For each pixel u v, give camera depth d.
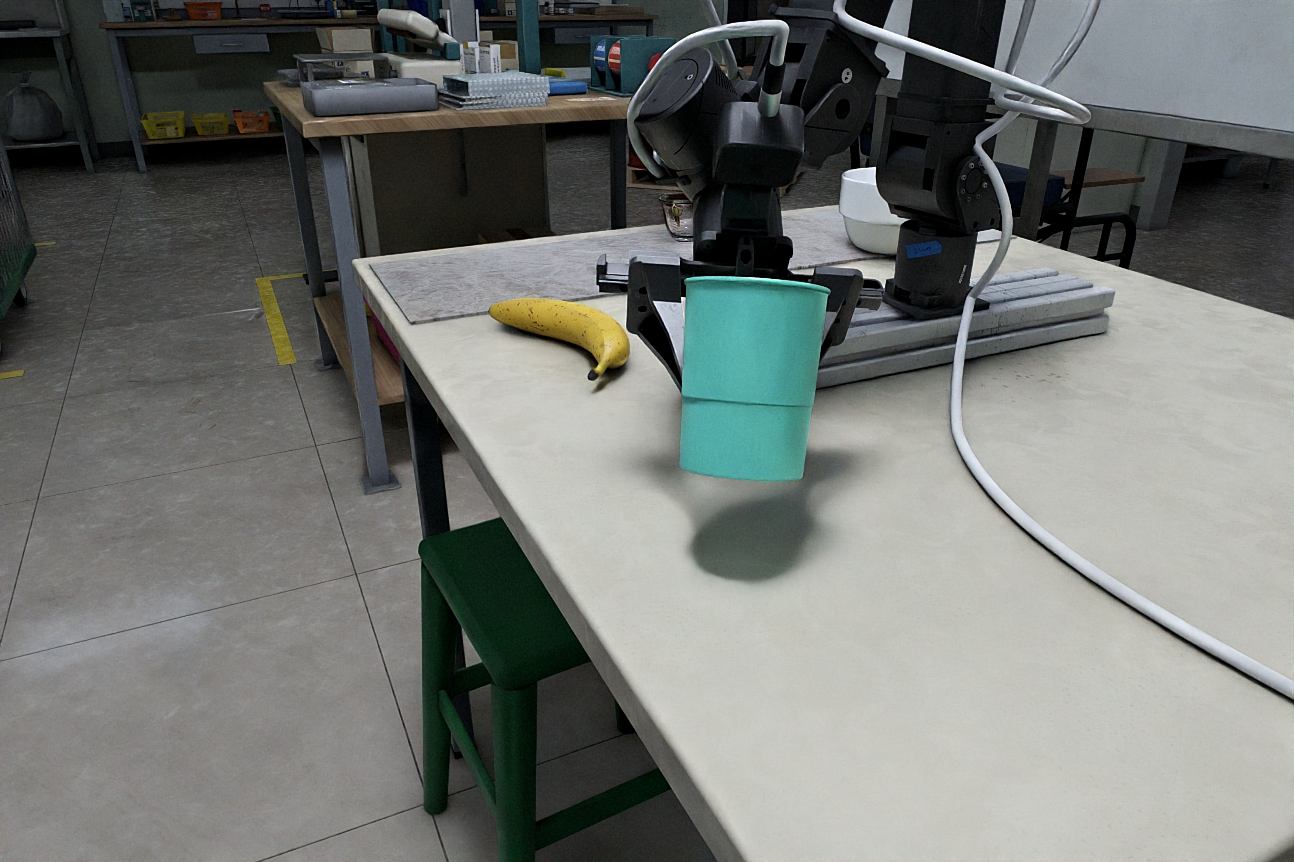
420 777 1.276
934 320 0.707
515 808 0.883
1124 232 4.197
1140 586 0.458
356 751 1.318
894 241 0.998
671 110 0.519
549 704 1.408
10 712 1.382
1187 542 0.495
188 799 1.236
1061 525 0.511
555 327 0.760
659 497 0.538
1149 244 3.998
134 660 1.493
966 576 0.466
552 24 6.249
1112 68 1.342
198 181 5.254
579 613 0.446
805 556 0.482
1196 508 0.528
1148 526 0.510
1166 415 0.644
